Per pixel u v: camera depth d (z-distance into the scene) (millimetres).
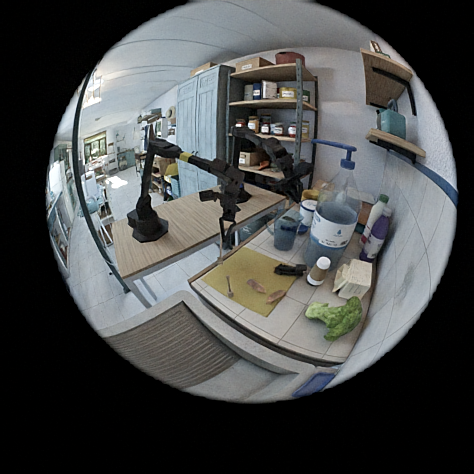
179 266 1595
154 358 199
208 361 314
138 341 217
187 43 827
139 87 1720
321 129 1267
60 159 1257
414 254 205
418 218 243
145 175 552
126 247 544
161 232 671
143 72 1175
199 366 278
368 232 603
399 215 433
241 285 504
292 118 1396
